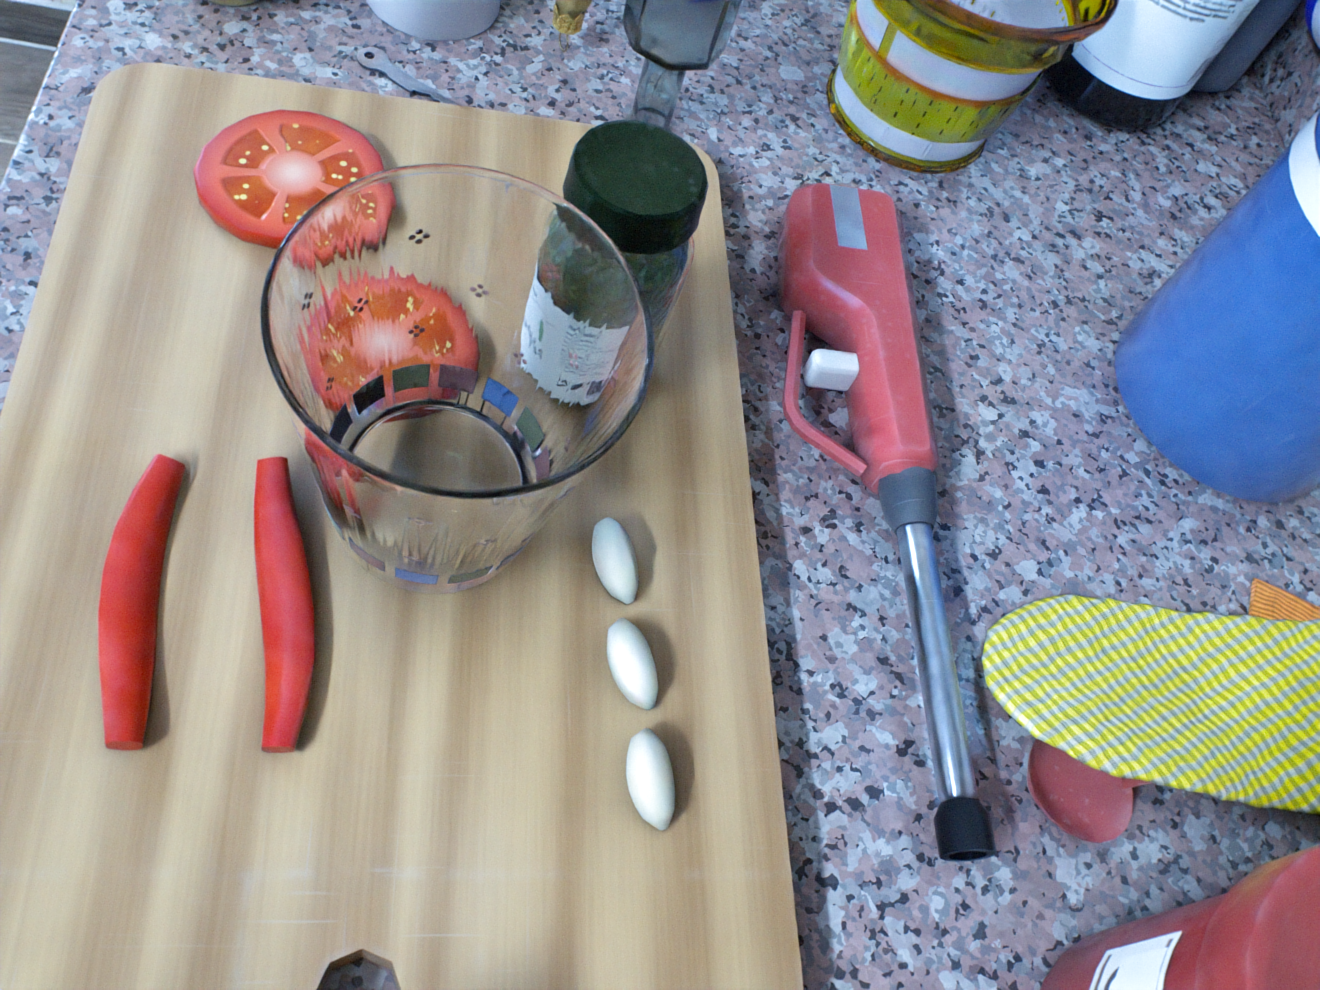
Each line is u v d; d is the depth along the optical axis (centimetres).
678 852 31.8
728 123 49.9
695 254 43.4
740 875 31.8
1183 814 37.7
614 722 33.3
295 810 30.1
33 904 27.7
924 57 45.9
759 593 36.5
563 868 30.9
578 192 30.9
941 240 49.1
